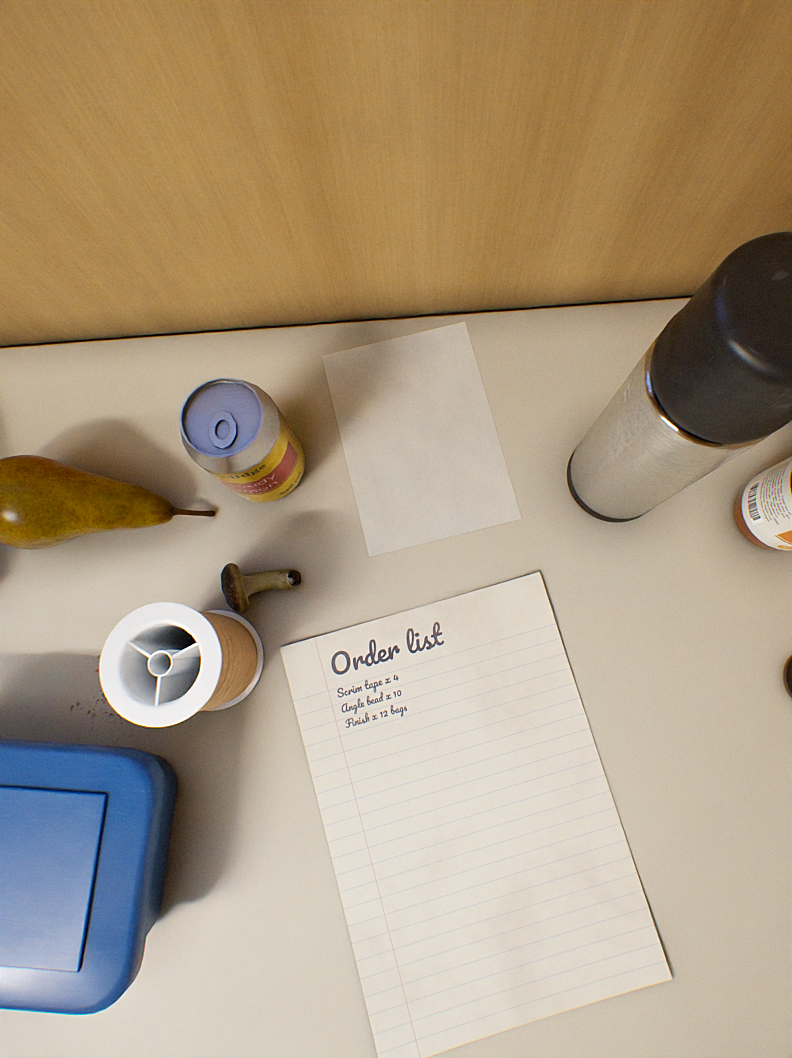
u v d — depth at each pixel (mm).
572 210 422
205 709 431
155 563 496
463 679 476
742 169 395
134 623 389
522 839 454
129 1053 432
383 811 459
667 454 335
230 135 341
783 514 425
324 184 382
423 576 491
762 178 404
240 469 406
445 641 481
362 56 301
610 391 519
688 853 451
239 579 464
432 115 338
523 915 444
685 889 447
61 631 487
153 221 403
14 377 527
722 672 475
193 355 529
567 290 520
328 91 319
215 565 495
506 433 513
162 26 280
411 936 442
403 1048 427
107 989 372
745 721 468
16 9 268
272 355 528
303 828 458
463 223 427
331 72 308
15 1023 436
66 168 355
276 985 438
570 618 484
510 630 481
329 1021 434
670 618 483
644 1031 430
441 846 454
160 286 473
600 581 489
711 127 360
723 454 317
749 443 309
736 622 482
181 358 529
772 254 249
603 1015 433
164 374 526
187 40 287
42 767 396
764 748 464
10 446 516
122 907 381
